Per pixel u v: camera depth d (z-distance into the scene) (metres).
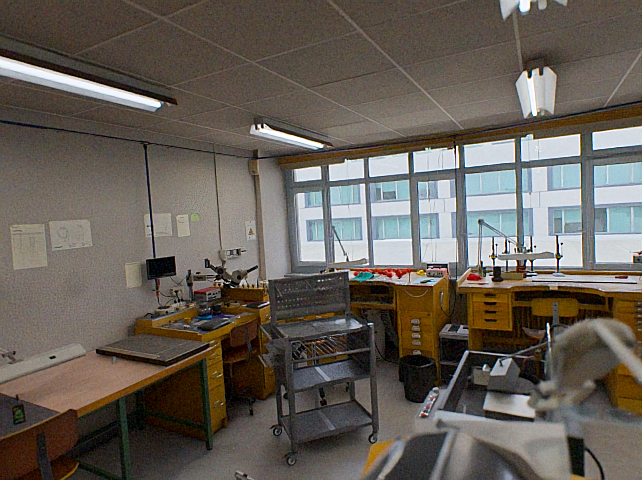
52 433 1.910
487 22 1.858
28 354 2.735
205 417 2.969
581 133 3.748
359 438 3.022
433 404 1.743
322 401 3.557
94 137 3.178
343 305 3.259
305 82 2.552
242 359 3.509
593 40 2.149
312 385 2.842
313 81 2.542
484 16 1.797
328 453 2.856
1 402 2.222
